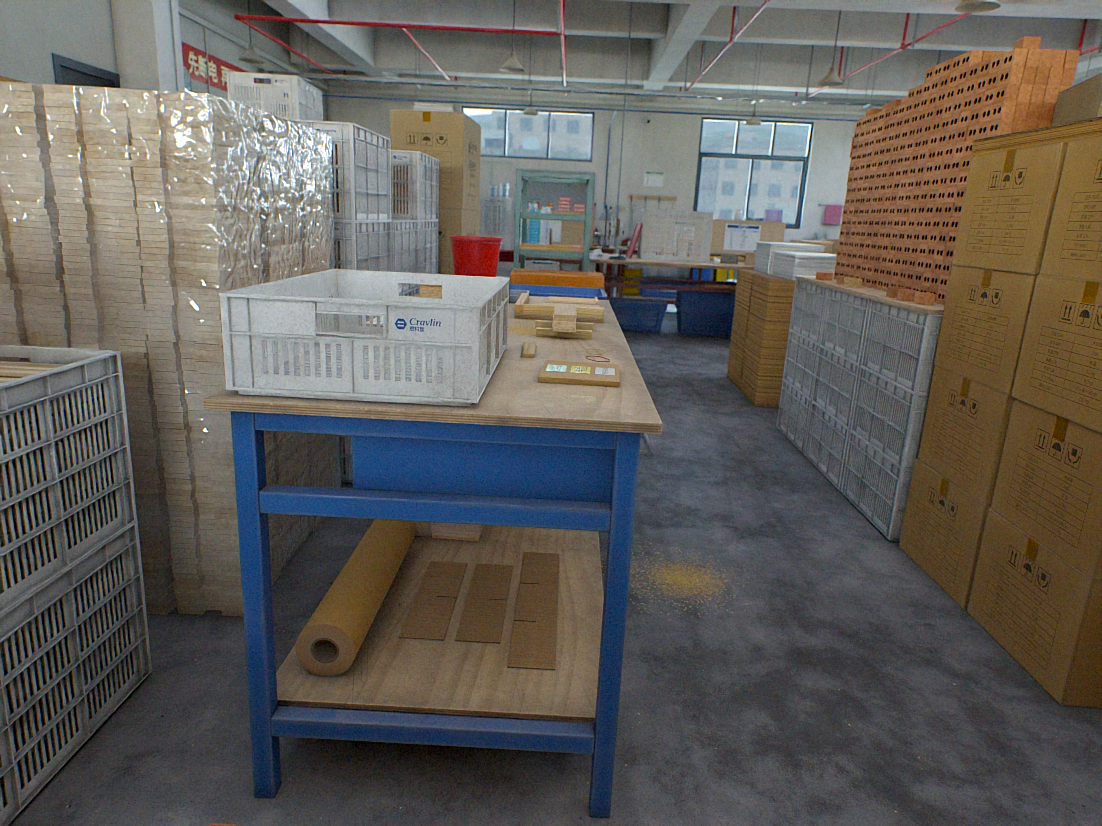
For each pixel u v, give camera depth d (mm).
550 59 11642
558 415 1239
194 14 8812
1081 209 1907
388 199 3380
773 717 1783
